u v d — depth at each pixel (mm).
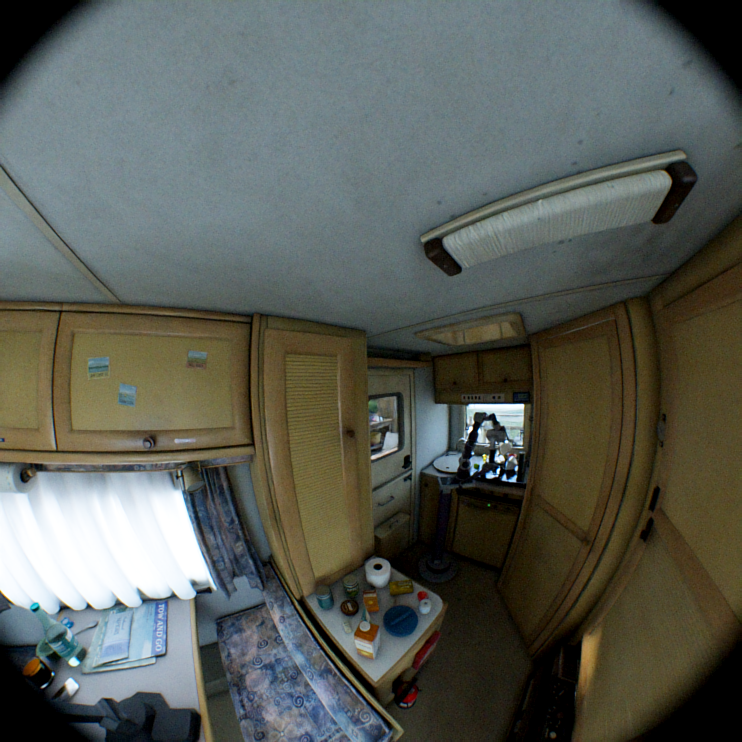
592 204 82
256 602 508
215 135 66
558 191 104
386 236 256
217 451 421
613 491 278
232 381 483
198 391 414
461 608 659
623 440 292
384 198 182
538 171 99
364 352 811
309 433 592
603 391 413
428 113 75
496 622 458
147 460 273
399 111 76
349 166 135
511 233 172
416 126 89
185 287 295
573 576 272
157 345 335
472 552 1087
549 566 429
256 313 516
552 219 127
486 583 812
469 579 905
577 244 181
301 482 550
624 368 314
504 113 56
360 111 77
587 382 499
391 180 155
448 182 150
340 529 614
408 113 77
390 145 111
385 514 1261
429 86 51
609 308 357
